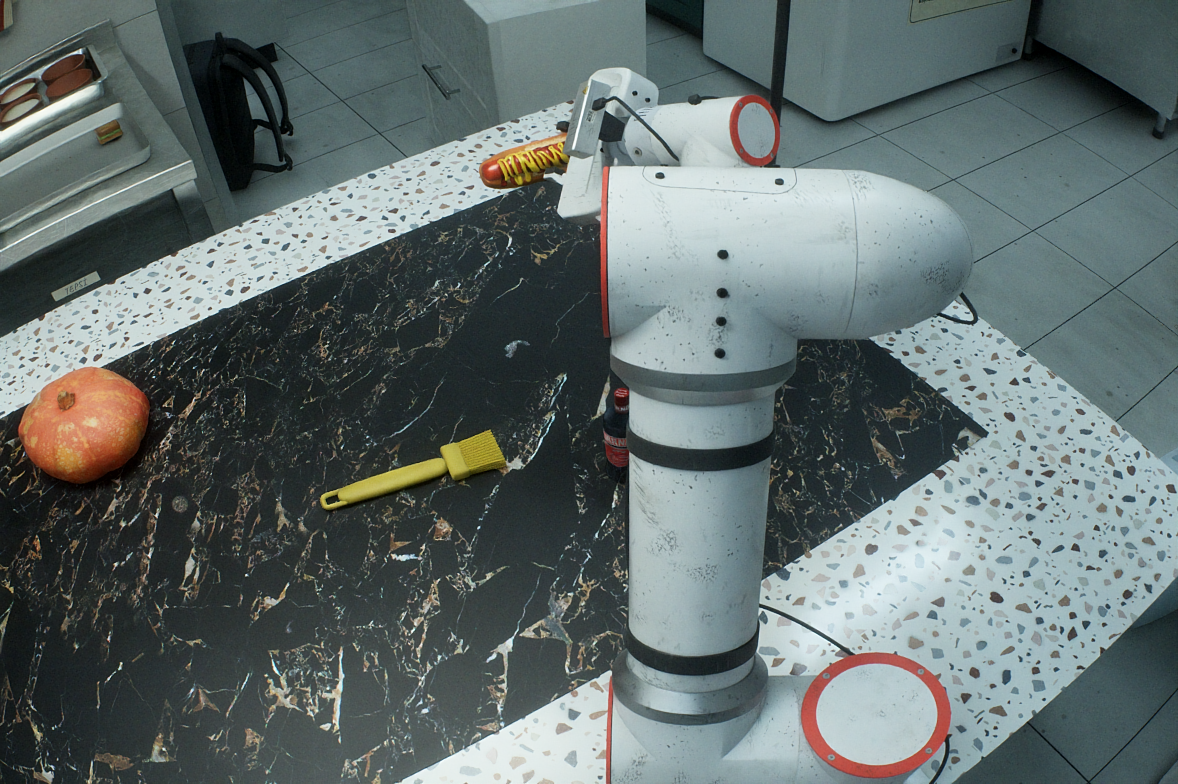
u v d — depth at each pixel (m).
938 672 0.927
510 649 0.970
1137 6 2.538
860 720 0.682
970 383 1.196
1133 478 1.078
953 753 0.862
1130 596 0.965
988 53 3.021
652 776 0.682
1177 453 1.478
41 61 1.668
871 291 0.541
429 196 1.504
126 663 0.955
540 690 0.937
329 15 3.616
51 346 1.311
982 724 0.881
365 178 1.549
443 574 1.034
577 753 0.890
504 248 1.403
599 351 1.254
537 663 0.958
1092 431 1.133
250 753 0.886
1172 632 1.647
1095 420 1.145
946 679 0.921
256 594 1.019
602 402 1.194
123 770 0.861
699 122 0.928
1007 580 0.996
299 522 1.085
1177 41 2.466
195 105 2.030
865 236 0.532
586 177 1.053
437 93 2.596
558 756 0.888
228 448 1.164
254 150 2.916
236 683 0.943
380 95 3.103
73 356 1.294
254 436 1.176
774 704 0.700
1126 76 2.818
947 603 0.983
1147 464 1.091
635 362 0.581
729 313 0.550
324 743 0.897
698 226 0.537
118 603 1.009
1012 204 2.597
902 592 0.996
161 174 1.380
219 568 1.043
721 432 0.590
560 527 1.072
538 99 2.068
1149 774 1.422
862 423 1.156
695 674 0.655
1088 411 1.156
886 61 2.748
